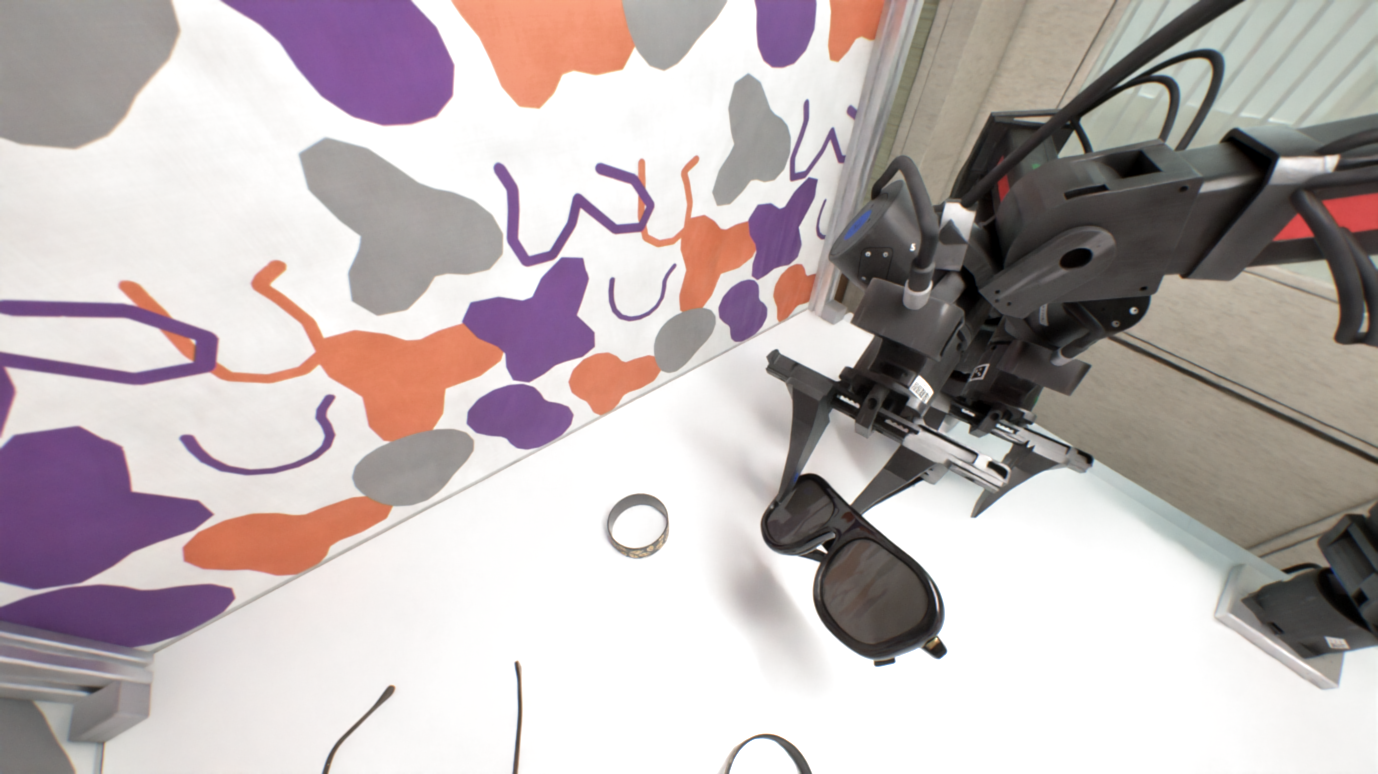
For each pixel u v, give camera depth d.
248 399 0.298
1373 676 0.379
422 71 0.253
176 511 0.312
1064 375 0.294
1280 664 0.384
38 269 0.210
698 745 0.335
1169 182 0.189
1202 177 0.184
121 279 0.228
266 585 0.396
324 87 0.233
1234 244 0.195
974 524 0.468
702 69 0.360
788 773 0.325
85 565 0.297
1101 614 0.409
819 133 0.493
